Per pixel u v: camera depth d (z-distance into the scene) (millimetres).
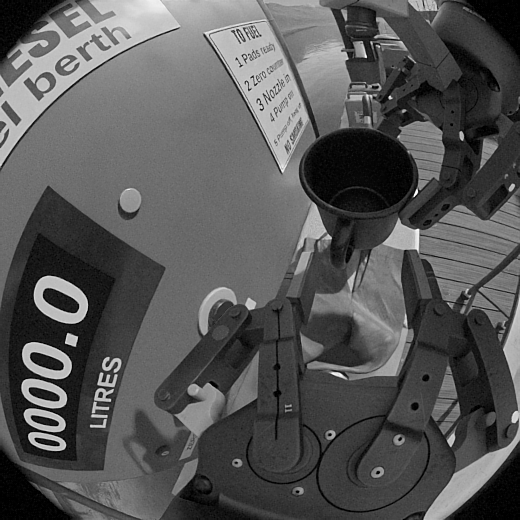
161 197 163
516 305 237
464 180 63
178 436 209
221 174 221
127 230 142
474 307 760
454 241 996
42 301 80
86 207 108
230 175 234
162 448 175
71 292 102
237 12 145
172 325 196
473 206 56
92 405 107
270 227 336
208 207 215
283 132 315
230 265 265
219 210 230
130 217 142
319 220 449
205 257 225
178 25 100
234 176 240
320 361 306
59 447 51
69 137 80
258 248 316
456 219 1040
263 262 336
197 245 212
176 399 58
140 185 143
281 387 51
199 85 159
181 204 184
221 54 161
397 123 121
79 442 77
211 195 215
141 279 158
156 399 58
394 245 350
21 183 57
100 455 92
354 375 279
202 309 227
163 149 152
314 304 342
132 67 95
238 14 148
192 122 169
